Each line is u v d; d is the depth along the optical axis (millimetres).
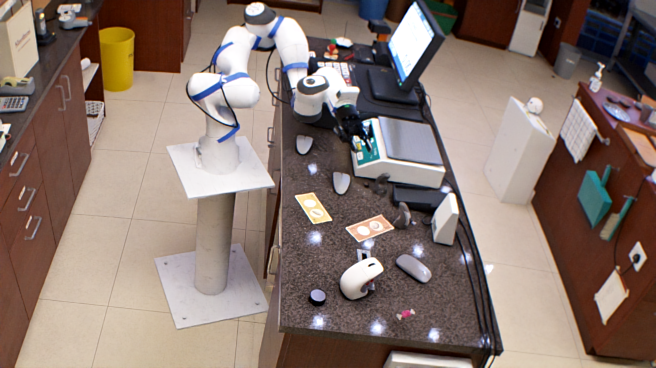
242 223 3039
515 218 3115
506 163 3079
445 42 4674
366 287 1523
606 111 2349
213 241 2440
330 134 2038
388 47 2073
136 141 3508
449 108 3878
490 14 4407
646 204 2004
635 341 2257
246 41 1952
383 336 1469
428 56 1760
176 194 3186
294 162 1924
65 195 2841
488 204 3186
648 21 3855
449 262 1638
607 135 2310
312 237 1696
